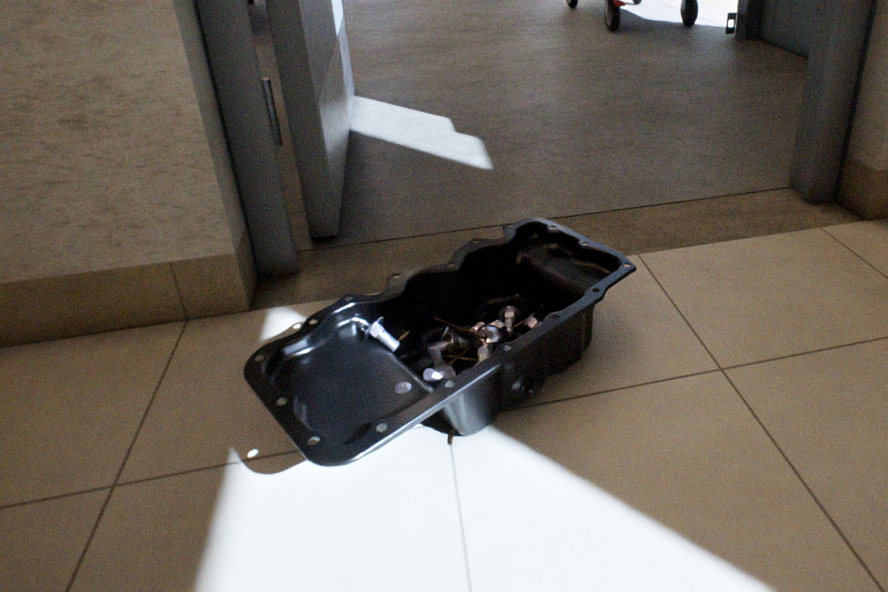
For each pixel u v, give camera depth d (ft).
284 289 2.997
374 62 7.027
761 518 1.864
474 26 8.815
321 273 3.118
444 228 3.514
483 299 2.800
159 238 2.617
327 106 3.551
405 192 3.948
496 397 2.177
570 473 2.021
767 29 7.544
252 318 2.795
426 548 1.798
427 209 3.730
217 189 2.592
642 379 2.402
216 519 1.894
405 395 2.010
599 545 1.797
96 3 2.231
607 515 1.882
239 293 2.798
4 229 2.460
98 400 2.354
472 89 5.990
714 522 1.855
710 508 1.897
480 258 2.731
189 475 2.041
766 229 3.437
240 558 1.781
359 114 5.370
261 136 2.821
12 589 1.713
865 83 3.394
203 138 2.499
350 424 1.891
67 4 2.212
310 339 2.198
